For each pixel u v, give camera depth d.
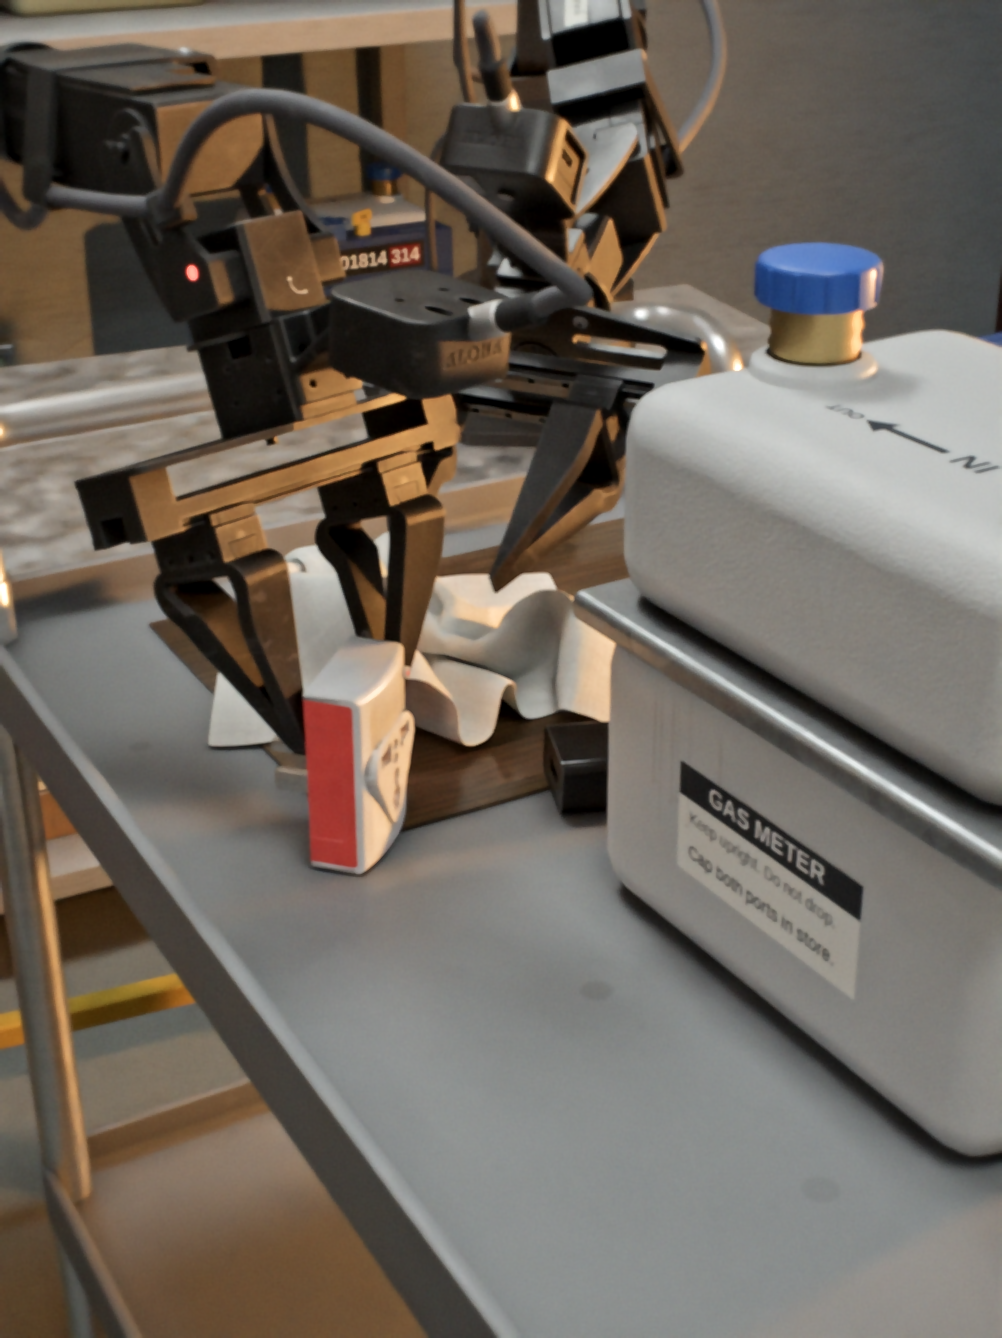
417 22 1.813
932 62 2.601
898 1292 0.513
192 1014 1.975
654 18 2.384
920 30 2.572
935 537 0.503
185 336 2.267
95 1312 0.972
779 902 0.593
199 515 0.641
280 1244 0.997
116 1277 0.977
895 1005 0.555
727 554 0.577
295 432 1.279
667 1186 0.551
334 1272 0.978
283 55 2.188
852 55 2.539
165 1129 1.067
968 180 2.709
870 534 0.520
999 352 0.632
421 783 0.759
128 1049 1.924
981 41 2.625
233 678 0.679
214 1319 0.950
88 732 0.805
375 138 0.533
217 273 0.633
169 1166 1.052
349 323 0.603
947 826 0.508
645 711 0.636
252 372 0.656
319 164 2.259
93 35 1.682
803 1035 0.614
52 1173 1.015
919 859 0.531
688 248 2.540
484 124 0.713
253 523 0.651
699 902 0.635
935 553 0.501
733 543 0.573
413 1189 0.520
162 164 0.643
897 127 2.617
